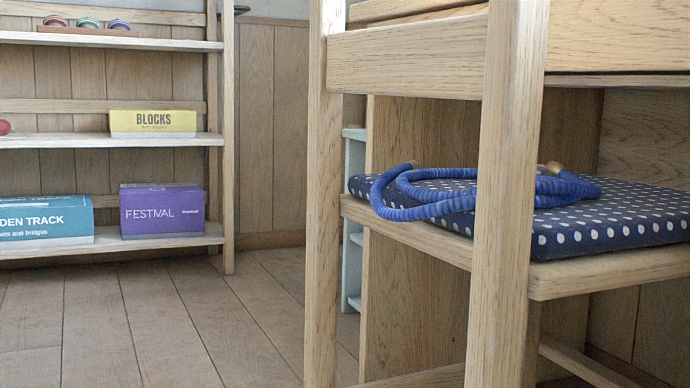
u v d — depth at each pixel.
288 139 2.351
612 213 0.641
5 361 1.396
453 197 0.665
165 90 2.152
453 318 1.247
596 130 1.307
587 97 1.283
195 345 1.508
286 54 2.293
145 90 2.128
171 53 2.143
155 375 1.349
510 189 0.515
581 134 1.293
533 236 0.563
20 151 2.013
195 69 2.179
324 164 0.835
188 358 1.436
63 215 1.861
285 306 1.788
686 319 1.183
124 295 1.840
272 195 2.368
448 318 1.242
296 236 2.425
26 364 1.384
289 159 2.366
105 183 2.129
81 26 1.823
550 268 0.551
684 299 1.185
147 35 2.101
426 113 1.146
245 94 2.260
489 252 0.531
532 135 0.516
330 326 0.881
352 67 0.746
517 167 0.514
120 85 2.095
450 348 1.257
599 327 1.383
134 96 2.117
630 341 1.306
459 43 0.565
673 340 1.211
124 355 1.443
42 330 1.570
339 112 0.832
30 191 2.044
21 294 1.824
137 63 2.103
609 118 1.287
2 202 1.909
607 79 0.646
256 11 2.229
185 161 2.219
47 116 2.026
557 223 0.586
